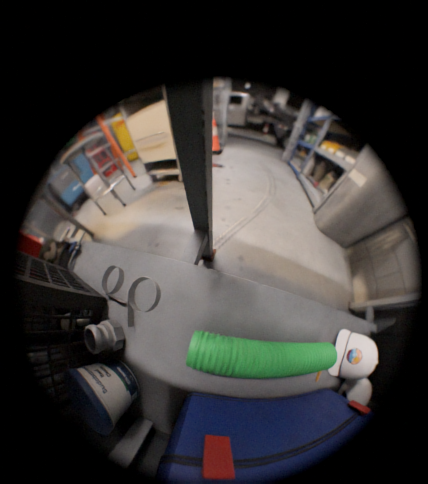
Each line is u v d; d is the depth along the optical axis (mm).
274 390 158
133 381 140
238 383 166
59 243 186
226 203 545
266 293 213
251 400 140
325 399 93
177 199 552
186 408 105
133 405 127
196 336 145
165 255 449
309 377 161
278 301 210
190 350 126
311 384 154
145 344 179
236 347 136
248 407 120
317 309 206
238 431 66
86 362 109
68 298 86
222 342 143
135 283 197
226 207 535
